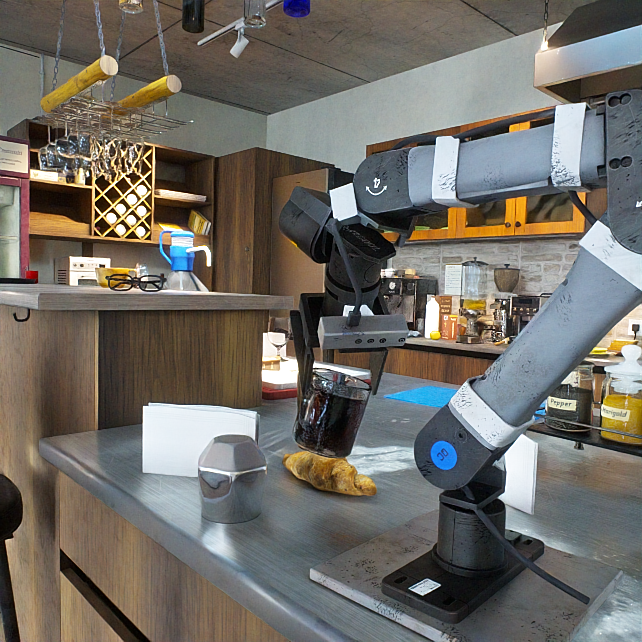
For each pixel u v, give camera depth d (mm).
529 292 3556
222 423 803
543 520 695
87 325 1099
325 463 771
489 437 494
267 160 4314
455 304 3953
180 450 814
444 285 4014
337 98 4760
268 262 4386
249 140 5345
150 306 1106
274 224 4315
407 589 485
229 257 4515
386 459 927
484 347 3099
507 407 487
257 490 669
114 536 805
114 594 811
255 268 4308
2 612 1087
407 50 3856
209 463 659
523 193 501
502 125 476
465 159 504
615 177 415
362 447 995
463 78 3870
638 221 407
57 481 978
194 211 4673
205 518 669
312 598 506
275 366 1612
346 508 717
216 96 4932
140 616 750
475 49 3797
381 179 565
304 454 816
